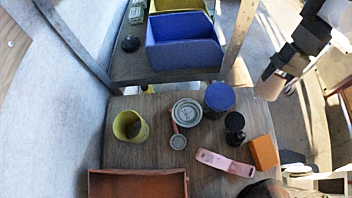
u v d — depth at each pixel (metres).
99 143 0.422
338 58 0.968
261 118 0.418
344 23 0.132
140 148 0.413
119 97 0.495
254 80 1.435
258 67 1.504
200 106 0.430
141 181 0.367
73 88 0.321
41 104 0.214
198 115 0.429
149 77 0.466
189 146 0.405
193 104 0.446
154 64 0.436
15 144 0.142
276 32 1.762
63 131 0.271
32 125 0.186
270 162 0.327
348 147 0.929
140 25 0.598
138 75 0.473
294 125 1.174
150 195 0.348
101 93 0.466
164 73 0.467
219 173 0.363
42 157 0.196
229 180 0.351
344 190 0.259
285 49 0.275
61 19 0.217
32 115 0.189
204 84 0.873
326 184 0.355
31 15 0.168
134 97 0.489
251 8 0.227
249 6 0.224
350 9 0.108
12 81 0.147
